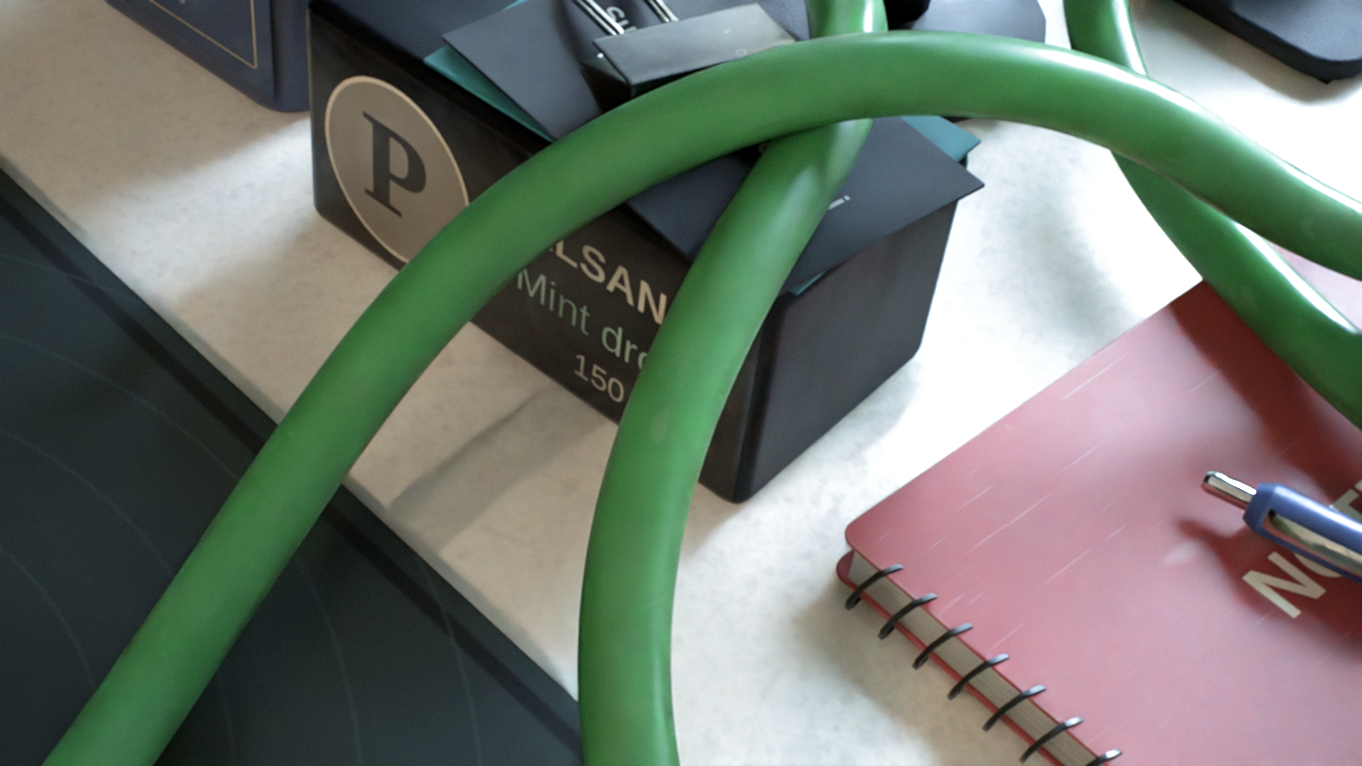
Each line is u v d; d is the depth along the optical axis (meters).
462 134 0.384
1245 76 0.497
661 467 0.319
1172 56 0.500
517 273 0.350
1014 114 0.352
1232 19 0.501
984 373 0.423
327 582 0.370
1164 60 0.498
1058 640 0.364
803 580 0.383
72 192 0.435
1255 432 0.402
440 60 0.383
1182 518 0.386
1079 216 0.458
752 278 0.331
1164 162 0.367
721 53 0.362
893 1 0.481
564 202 0.343
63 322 0.406
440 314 0.347
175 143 0.448
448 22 0.394
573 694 0.362
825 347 0.379
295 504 0.346
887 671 0.371
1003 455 0.392
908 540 0.376
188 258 0.425
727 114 0.339
